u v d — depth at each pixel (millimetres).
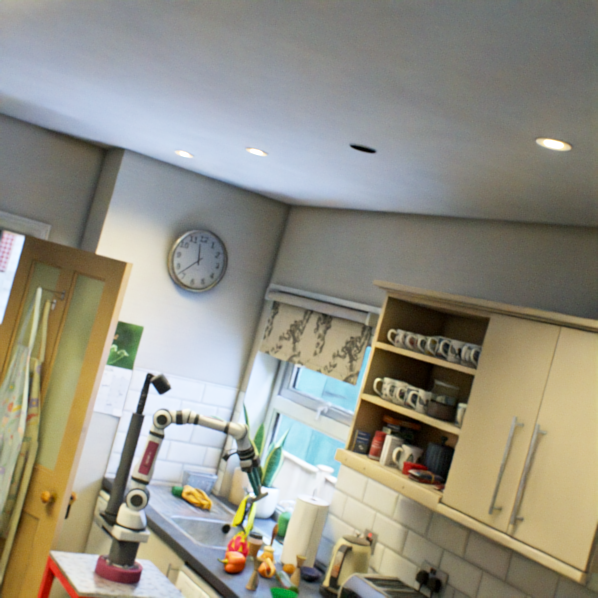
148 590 3231
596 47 1487
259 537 3732
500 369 2844
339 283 4312
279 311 4651
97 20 2164
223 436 4822
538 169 2474
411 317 3512
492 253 3496
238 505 4669
